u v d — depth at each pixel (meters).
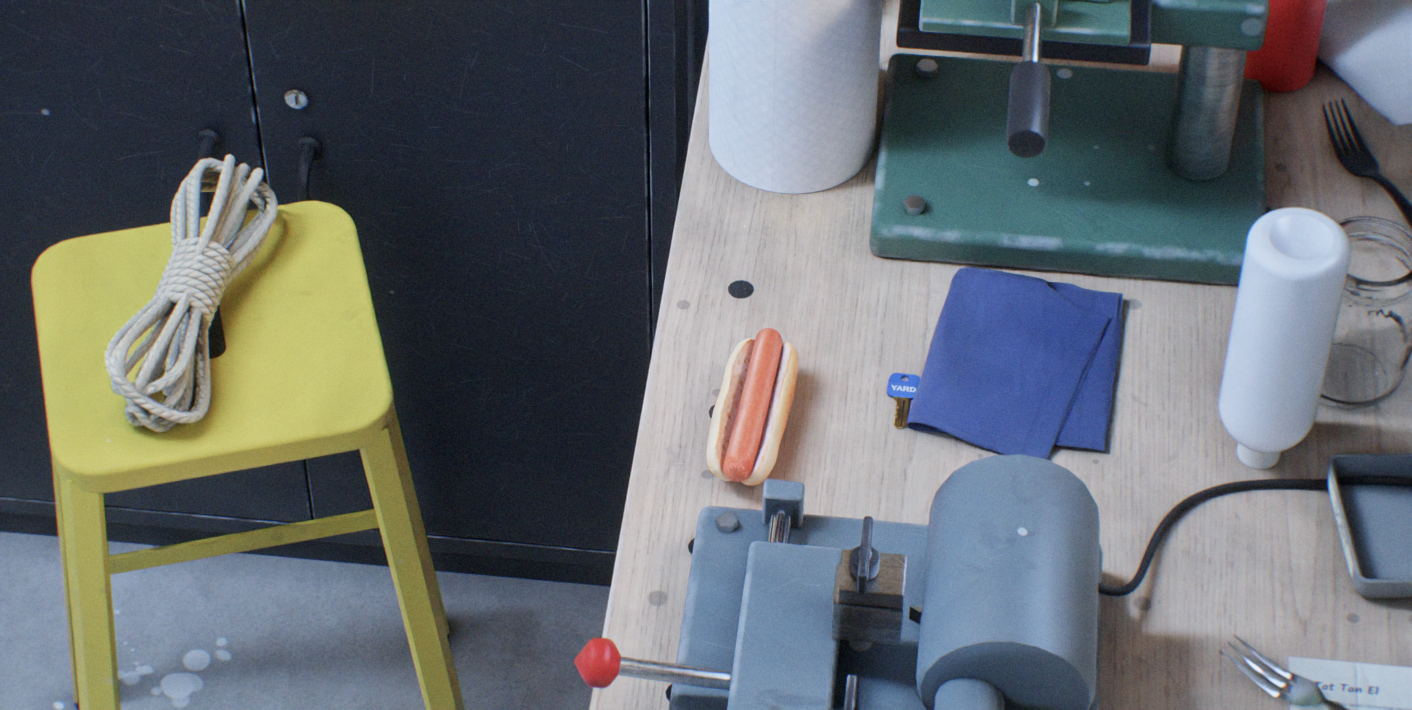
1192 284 2.100
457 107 2.625
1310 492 1.962
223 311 2.441
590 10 2.529
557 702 2.974
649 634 1.880
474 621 3.047
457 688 2.600
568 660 3.011
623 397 2.863
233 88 2.641
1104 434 1.992
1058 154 2.152
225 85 2.639
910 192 2.124
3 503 3.089
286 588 3.079
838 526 1.897
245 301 2.449
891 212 2.110
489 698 2.978
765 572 1.829
